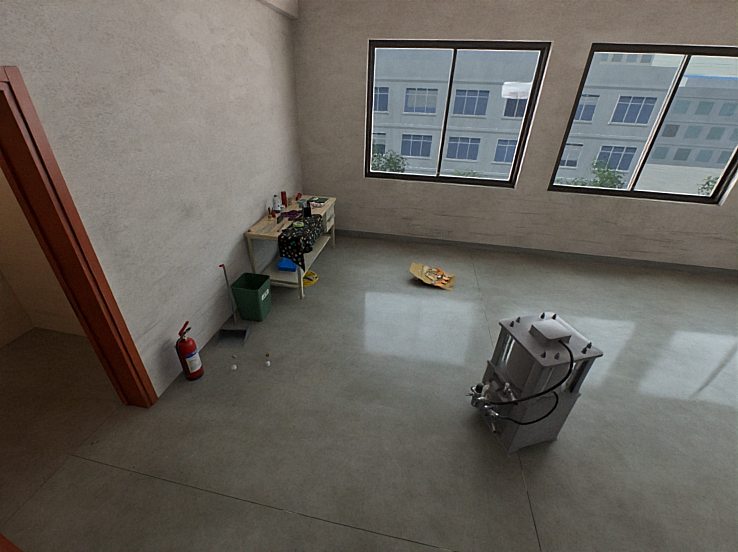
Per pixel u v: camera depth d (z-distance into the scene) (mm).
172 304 2554
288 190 4575
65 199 1662
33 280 2834
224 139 2970
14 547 1597
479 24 3692
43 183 1566
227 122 2983
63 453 2103
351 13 3875
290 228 3534
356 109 4390
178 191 2476
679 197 4207
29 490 1899
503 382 2149
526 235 4777
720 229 4226
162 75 2191
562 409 2097
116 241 2001
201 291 2900
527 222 4683
